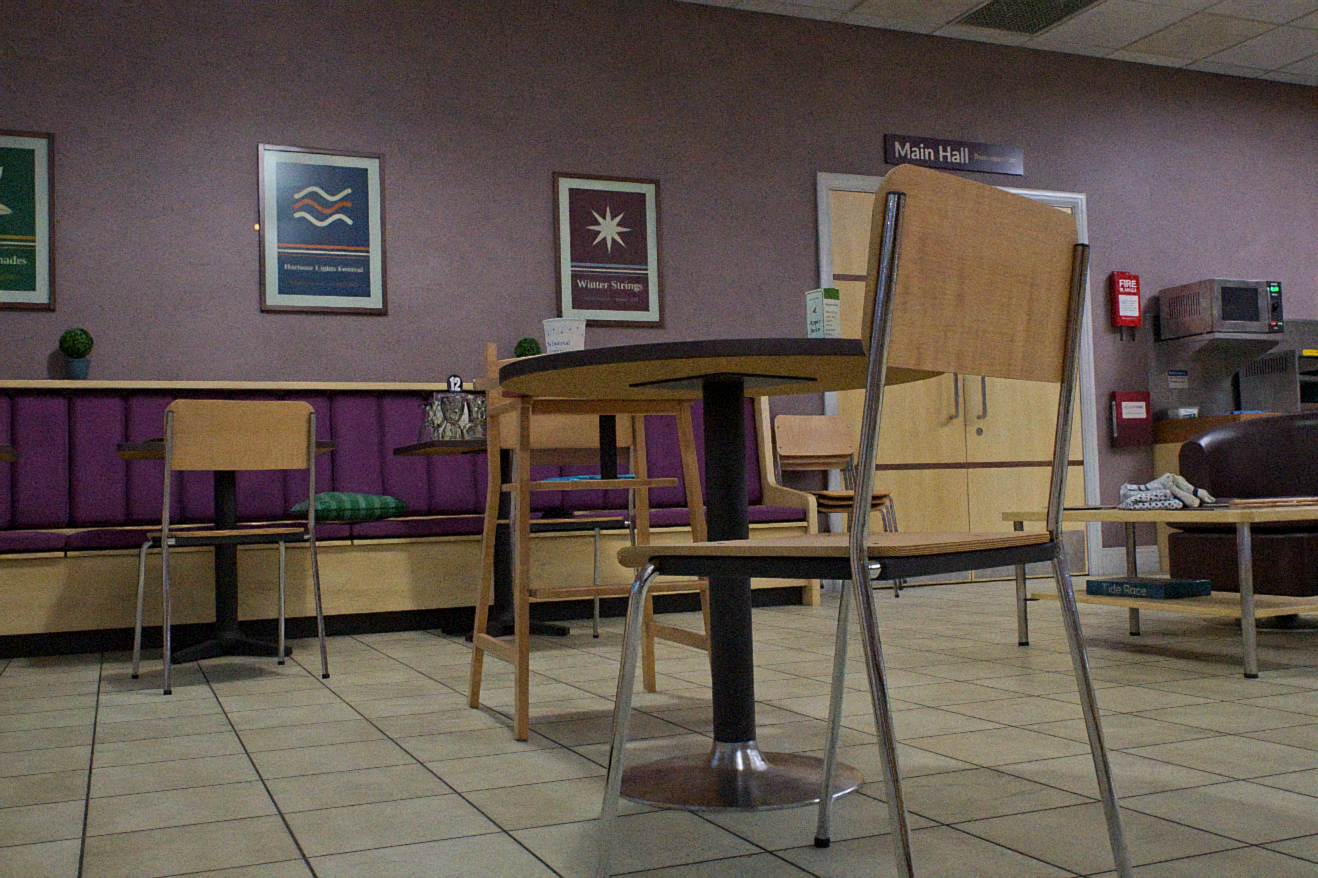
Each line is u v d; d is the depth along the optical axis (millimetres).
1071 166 7373
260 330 5579
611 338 6213
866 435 1271
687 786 2167
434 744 2725
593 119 6239
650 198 6318
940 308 1339
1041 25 6963
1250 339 7230
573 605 5517
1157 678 3338
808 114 6711
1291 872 1653
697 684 3485
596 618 4733
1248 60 7619
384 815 2109
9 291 5193
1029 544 1523
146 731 3001
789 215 6634
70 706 3436
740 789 2134
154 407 5271
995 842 1836
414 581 5198
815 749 2546
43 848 1966
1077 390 7310
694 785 2170
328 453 5522
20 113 5257
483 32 6046
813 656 4011
